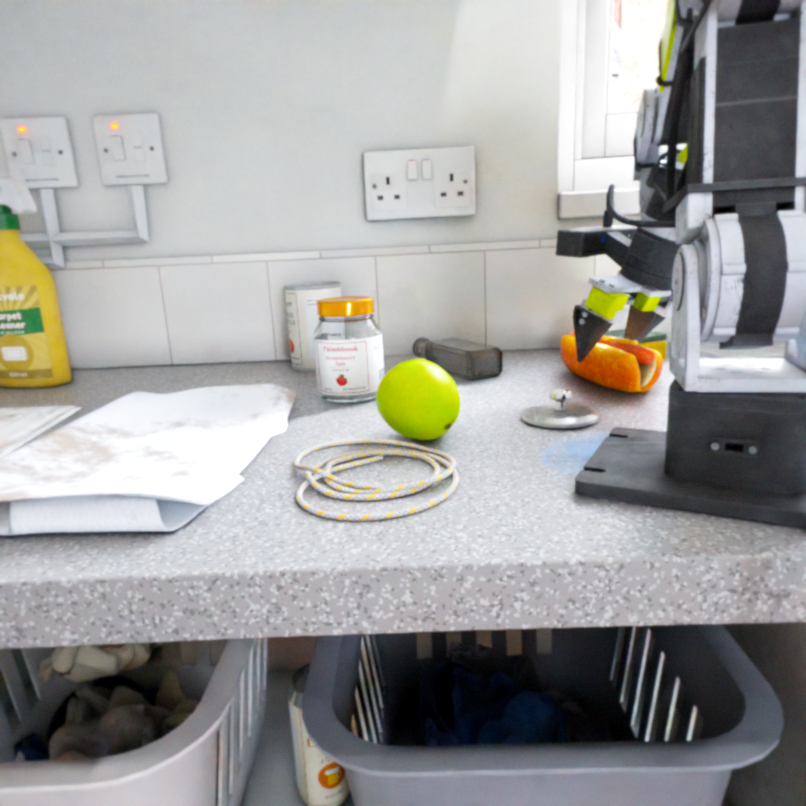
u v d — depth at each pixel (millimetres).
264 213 909
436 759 484
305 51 858
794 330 397
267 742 851
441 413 533
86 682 791
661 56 563
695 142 427
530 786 507
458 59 858
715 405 403
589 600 357
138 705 751
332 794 736
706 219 415
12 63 868
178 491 456
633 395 673
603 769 471
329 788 733
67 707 770
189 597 361
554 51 854
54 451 526
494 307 931
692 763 472
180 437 580
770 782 653
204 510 441
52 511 413
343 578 356
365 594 359
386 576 356
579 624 361
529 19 845
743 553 352
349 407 681
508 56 856
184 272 925
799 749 598
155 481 480
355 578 356
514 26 847
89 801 516
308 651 1082
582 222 906
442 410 533
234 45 858
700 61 419
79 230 919
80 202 910
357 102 872
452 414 540
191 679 912
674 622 360
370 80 865
